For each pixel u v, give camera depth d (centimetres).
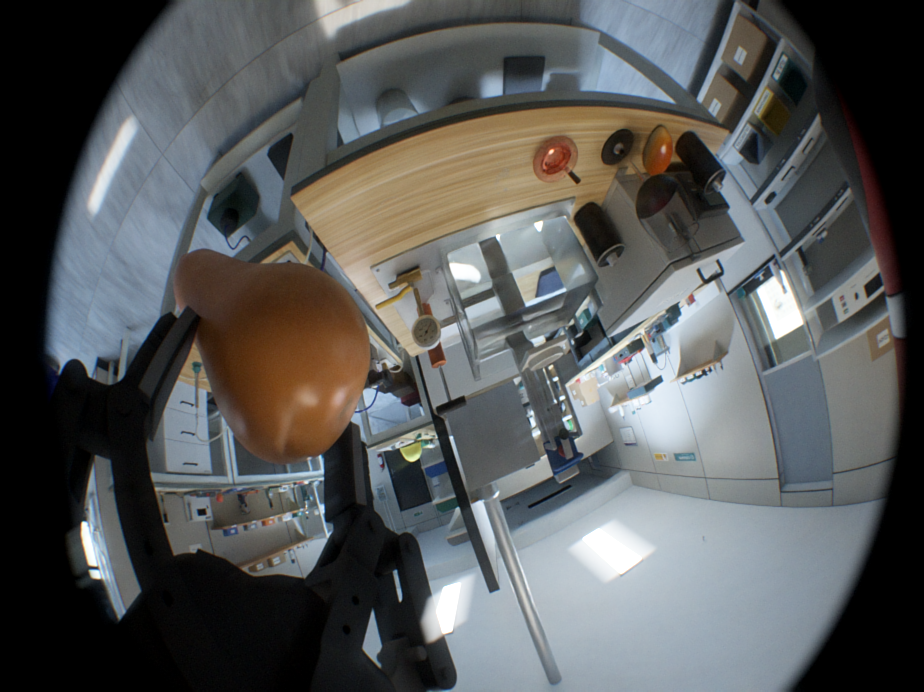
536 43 55.6
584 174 44.3
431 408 188.8
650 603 132.8
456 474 175.9
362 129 66.7
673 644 81.0
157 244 53.3
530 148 35.9
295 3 26.5
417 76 58.0
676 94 41.9
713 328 172.9
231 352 5.1
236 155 46.6
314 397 6.5
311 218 31.6
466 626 213.2
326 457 10.2
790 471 93.9
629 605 145.9
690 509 213.5
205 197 47.1
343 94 54.4
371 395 377.0
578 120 32.5
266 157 53.3
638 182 46.2
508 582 282.3
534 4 51.6
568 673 108.0
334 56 48.6
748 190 96.0
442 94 66.5
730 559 107.3
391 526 700.2
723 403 174.1
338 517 8.3
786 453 100.8
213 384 5.3
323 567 6.4
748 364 138.4
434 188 37.3
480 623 212.4
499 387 143.2
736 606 66.3
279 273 6.4
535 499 607.3
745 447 147.6
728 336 156.7
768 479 116.3
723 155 84.9
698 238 42.2
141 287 56.9
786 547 61.6
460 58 56.6
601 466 508.6
